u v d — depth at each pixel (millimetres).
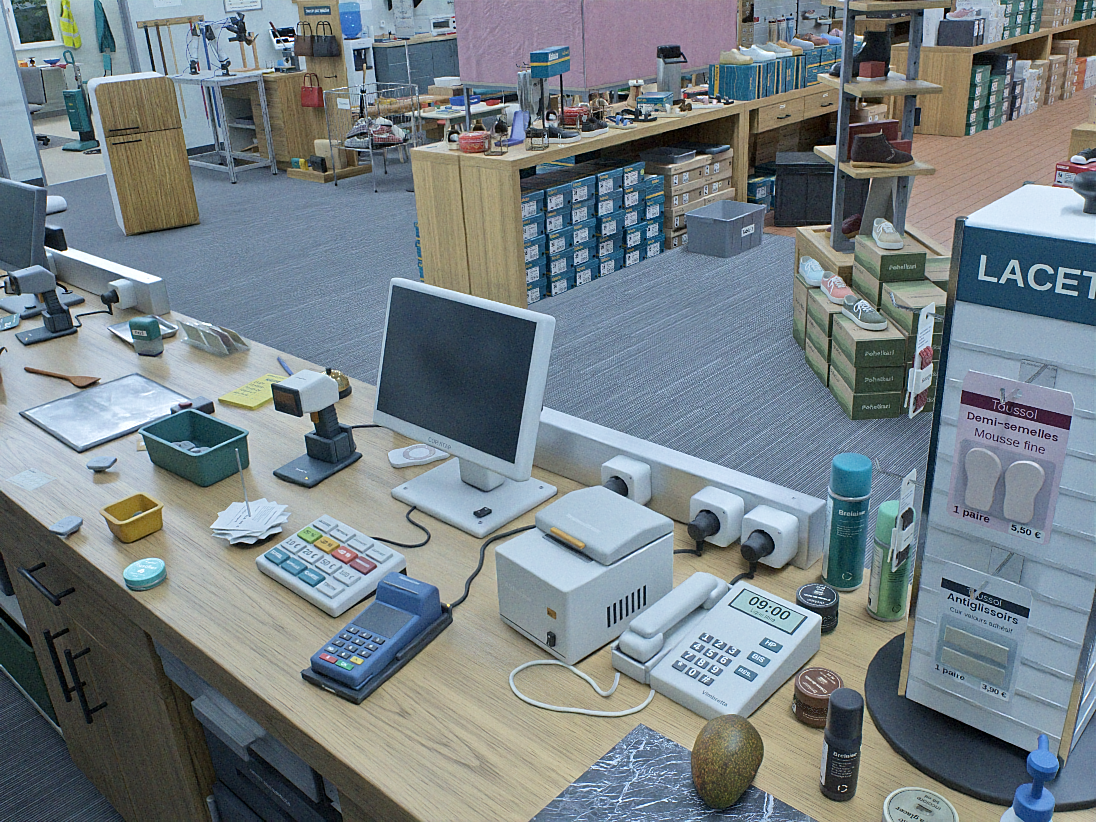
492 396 1493
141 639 1575
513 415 1466
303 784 1292
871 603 1305
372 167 8208
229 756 1570
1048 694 996
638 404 4170
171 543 1578
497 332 1480
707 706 1144
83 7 14454
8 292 2914
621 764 1098
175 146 7300
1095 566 918
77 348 2444
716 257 6052
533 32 7134
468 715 1184
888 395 3879
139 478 1789
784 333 4828
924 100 9326
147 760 1812
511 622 1319
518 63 7331
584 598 1224
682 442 3831
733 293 5416
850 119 7873
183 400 2090
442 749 1135
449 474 1707
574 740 1137
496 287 5398
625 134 5602
